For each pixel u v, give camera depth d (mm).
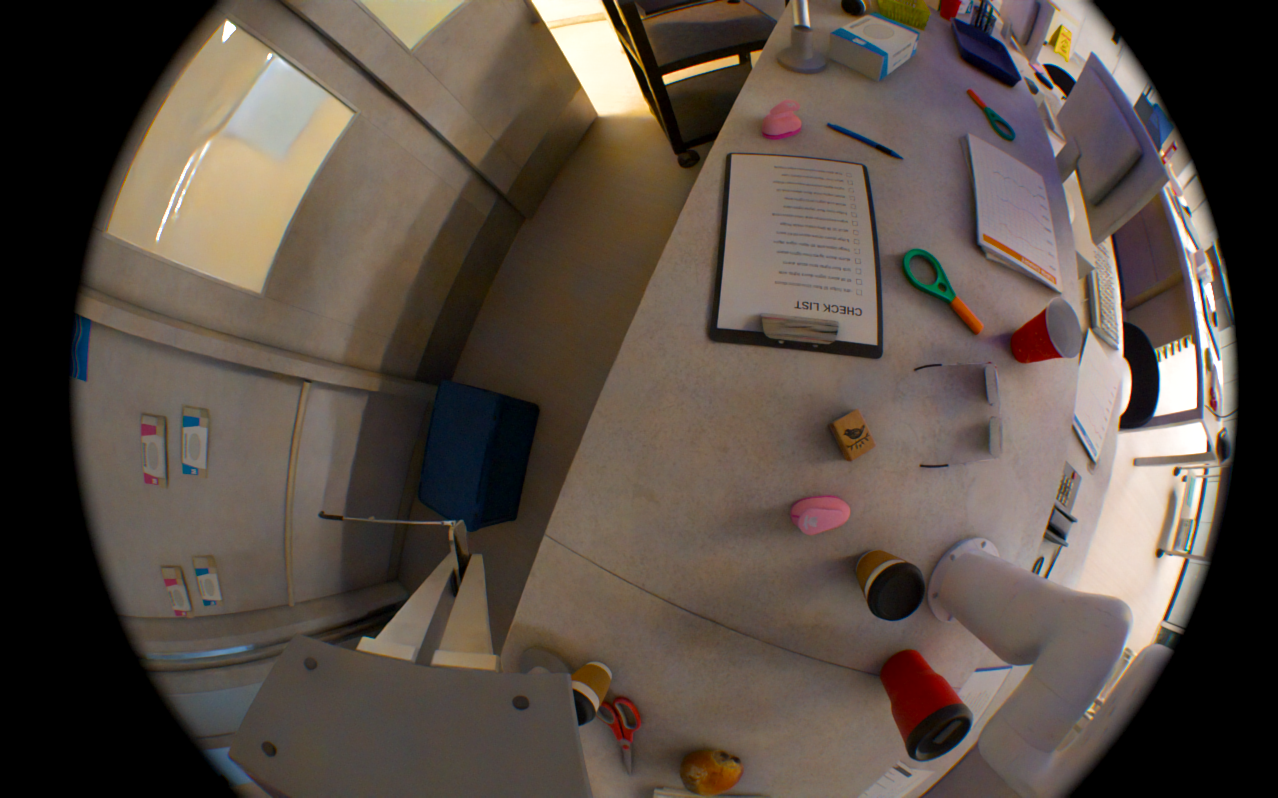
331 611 1196
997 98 369
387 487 1650
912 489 372
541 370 1731
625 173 1795
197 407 551
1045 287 334
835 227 440
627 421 480
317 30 375
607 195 1798
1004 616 186
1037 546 290
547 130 1650
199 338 475
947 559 333
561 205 1869
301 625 962
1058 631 106
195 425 520
